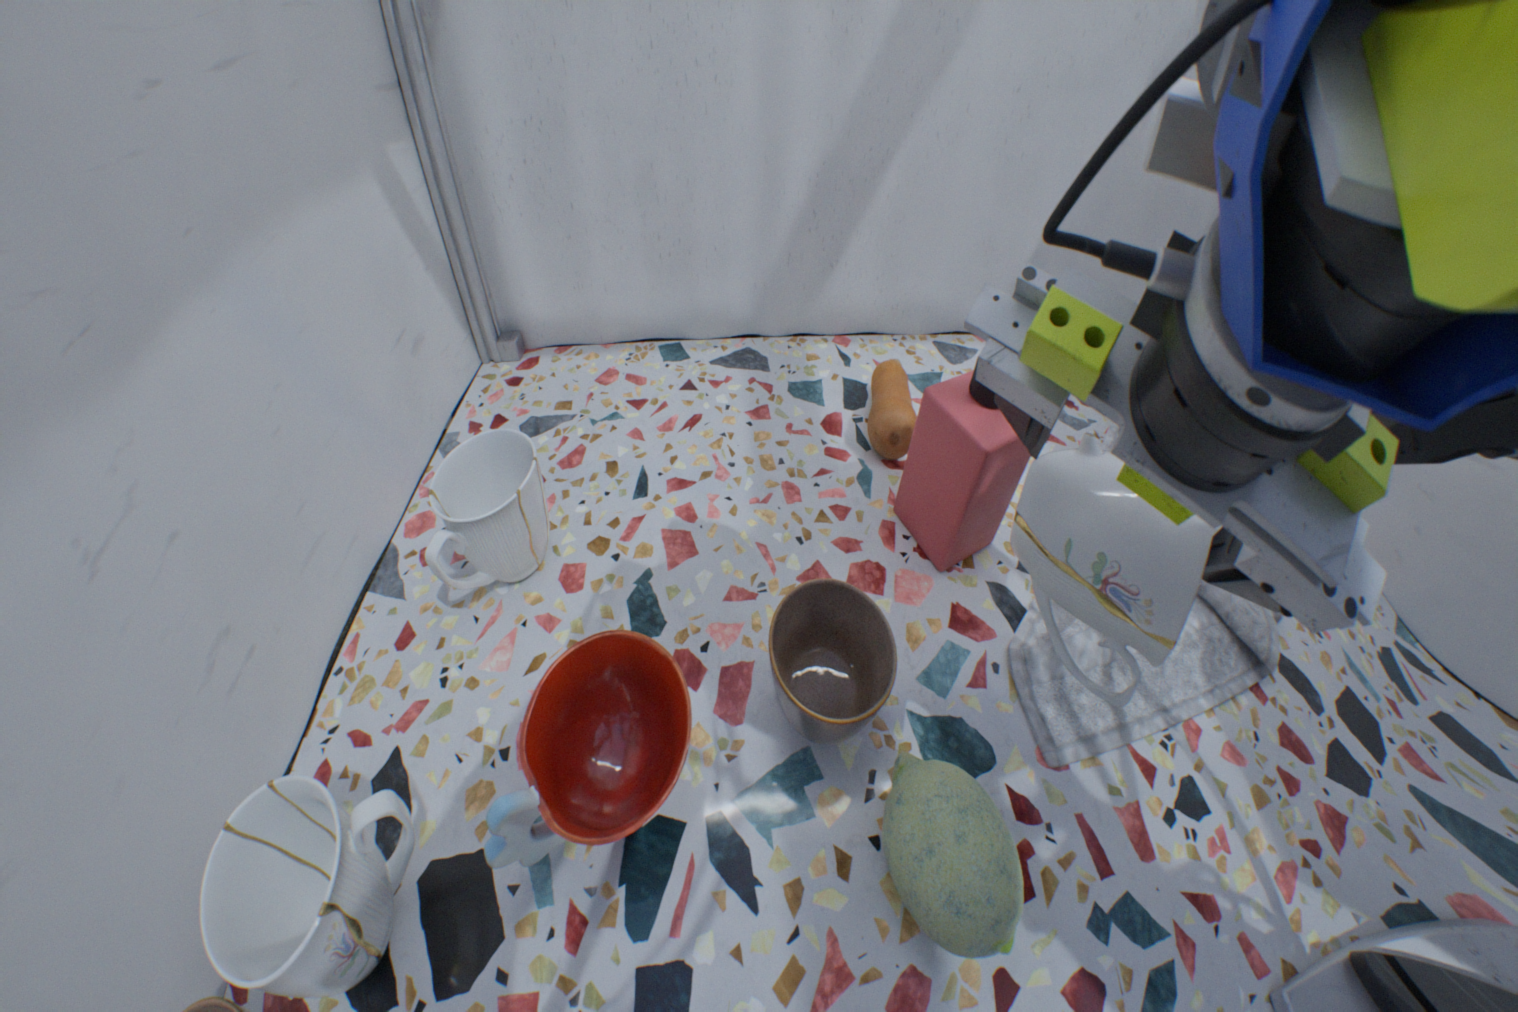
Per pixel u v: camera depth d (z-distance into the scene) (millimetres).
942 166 571
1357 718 305
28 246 139
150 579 208
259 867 213
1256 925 232
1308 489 130
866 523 468
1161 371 137
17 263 137
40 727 140
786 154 557
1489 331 60
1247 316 84
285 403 324
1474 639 307
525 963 249
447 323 567
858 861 287
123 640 186
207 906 171
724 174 567
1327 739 301
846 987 245
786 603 330
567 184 557
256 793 209
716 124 533
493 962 247
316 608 354
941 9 474
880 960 253
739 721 345
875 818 302
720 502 485
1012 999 235
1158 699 341
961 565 435
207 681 244
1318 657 352
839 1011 238
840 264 642
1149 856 275
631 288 645
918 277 657
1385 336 63
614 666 317
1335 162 51
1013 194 598
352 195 396
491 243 589
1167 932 244
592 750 312
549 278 626
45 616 144
